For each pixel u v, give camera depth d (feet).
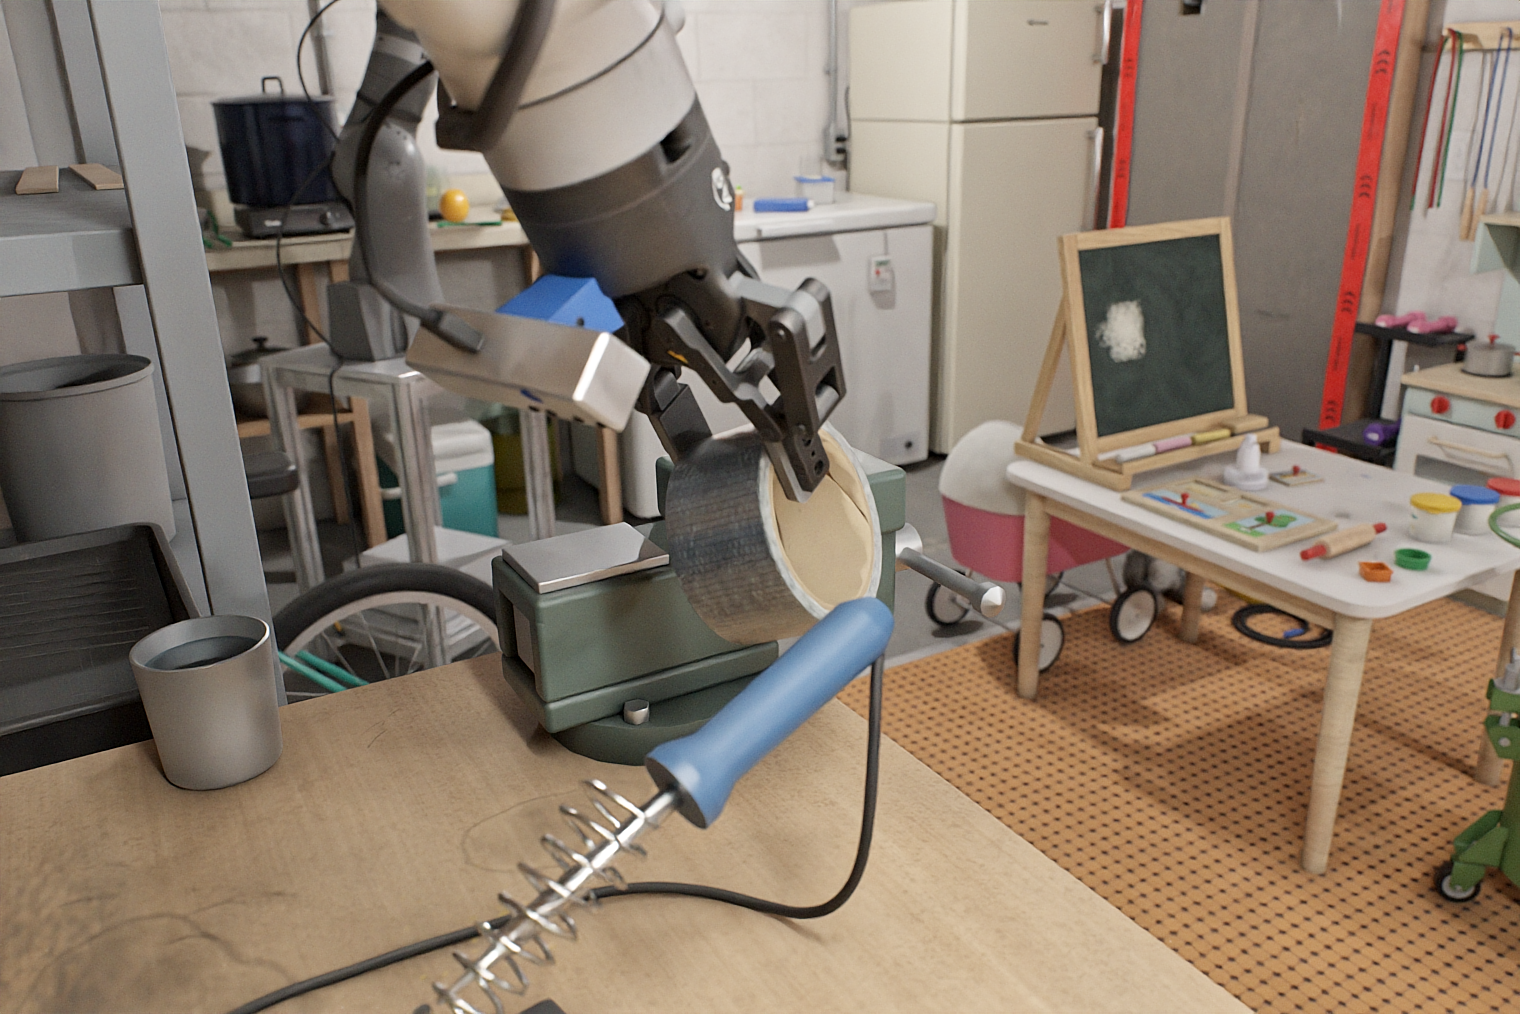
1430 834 6.581
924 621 9.318
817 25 12.948
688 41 12.273
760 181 13.155
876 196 13.080
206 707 1.880
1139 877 6.289
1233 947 5.775
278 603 9.923
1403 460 9.439
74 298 3.979
